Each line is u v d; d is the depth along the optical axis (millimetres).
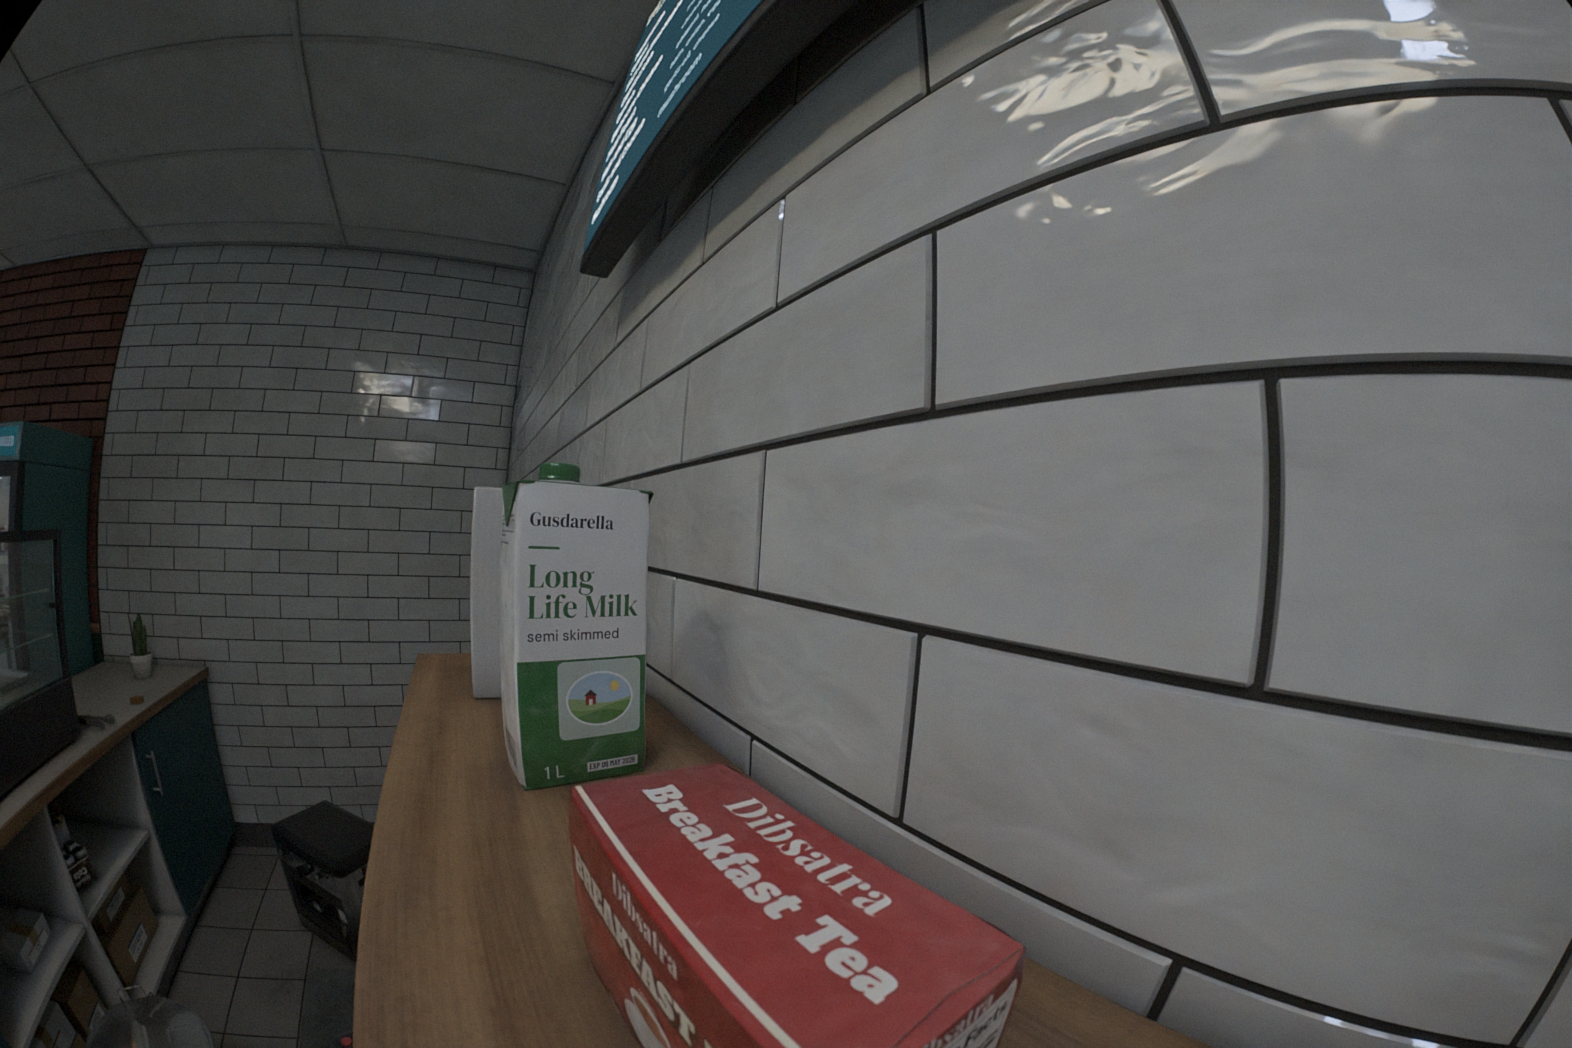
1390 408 92
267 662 1658
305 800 1740
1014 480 209
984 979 88
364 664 1956
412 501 2064
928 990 86
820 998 84
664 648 515
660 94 425
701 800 167
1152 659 160
